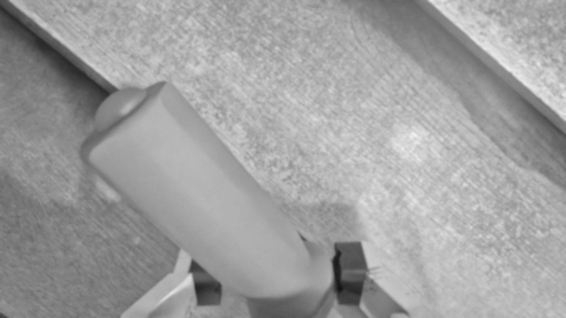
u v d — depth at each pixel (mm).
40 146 223
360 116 222
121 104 91
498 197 228
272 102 221
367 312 132
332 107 221
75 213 227
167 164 91
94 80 219
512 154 225
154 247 230
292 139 223
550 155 225
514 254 232
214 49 217
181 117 95
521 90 221
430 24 216
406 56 218
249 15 215
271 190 226
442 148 224
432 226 229
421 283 233
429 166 225
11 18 215
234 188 103
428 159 225
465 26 216
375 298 125
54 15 214
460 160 225
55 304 234
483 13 216
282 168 225
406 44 217
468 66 219
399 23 216
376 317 128
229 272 111
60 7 214
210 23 215
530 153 225
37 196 226
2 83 219
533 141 224
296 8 215
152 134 88
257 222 108
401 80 220
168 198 95
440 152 224
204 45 217
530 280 234
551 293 235
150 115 87
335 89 220
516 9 215
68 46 216
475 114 222
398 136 223
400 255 231
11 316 234
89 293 233
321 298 122
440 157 225
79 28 215
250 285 115
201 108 221
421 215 229
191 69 218
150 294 117
